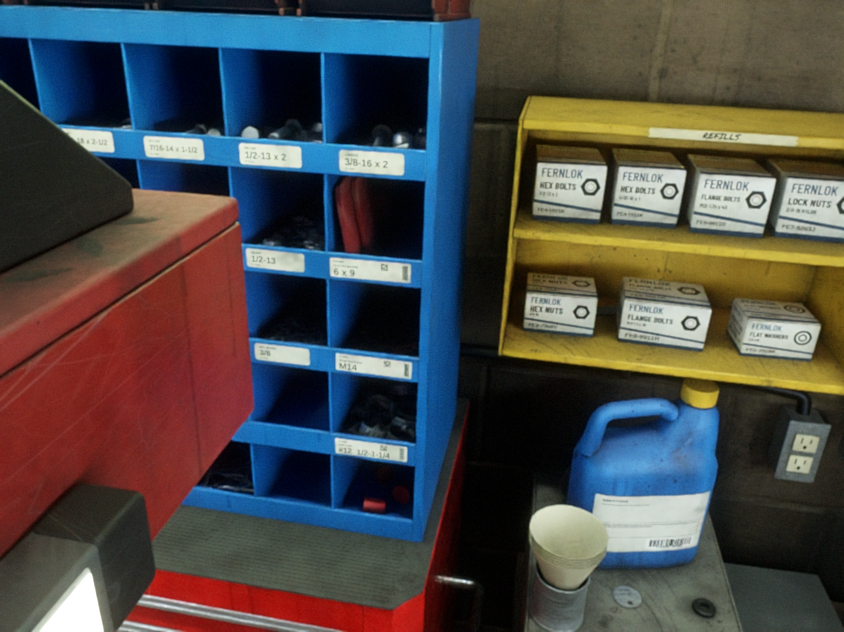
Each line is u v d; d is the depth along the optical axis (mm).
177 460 288
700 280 1072
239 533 881
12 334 189
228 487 943
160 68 765
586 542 896
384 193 861
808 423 1076
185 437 293
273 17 656
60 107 766
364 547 866
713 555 1031
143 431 260
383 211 851
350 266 743
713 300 1080
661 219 880
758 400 1140
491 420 1248
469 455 1286
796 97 954
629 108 921
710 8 931
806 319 909
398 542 876
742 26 932
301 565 835
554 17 970
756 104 966
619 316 974
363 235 777
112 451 241
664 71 971
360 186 767
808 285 1044
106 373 233
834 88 941
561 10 965
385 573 828
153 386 263
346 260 741
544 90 1010
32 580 186
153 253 254
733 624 916
